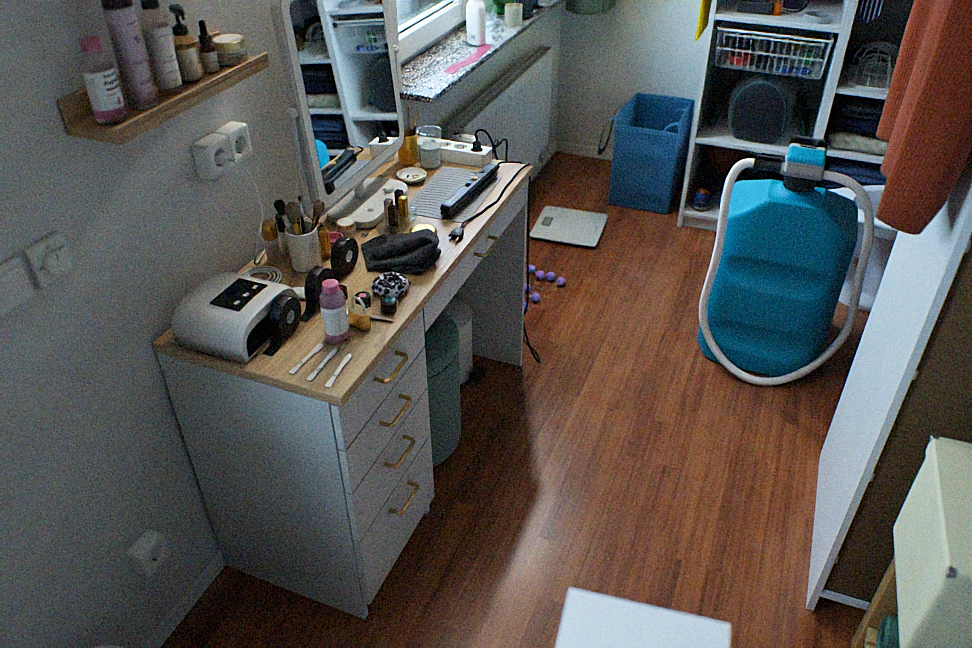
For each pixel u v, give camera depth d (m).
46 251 1.330
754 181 2.565
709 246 3.413
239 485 1.818
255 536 1.925
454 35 2.899
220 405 1.663
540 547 2.132
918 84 1.397
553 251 3.383
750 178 3.774
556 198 3.780
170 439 1.776
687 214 3.504
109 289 1.506
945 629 1.289
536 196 3.797
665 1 3.592
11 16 1.188
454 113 2.871
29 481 1.422
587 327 2.940
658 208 3.638
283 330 1.616
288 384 1.532
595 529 2.180
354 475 1.654
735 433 2.482
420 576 2.058
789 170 2.235
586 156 4.167
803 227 2.359
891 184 1.340
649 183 3.583
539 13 3.140
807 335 2.570
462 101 2.916
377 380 1.635
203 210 1.710
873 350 1.898
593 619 0.942
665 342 2.864
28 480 1.419
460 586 2.033
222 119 1.701
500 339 2.716
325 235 1.864
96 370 1.520
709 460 2.389
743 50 3.046
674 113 3.816
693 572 2.063
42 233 1.333
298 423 1.591
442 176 2.255
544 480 2.328
